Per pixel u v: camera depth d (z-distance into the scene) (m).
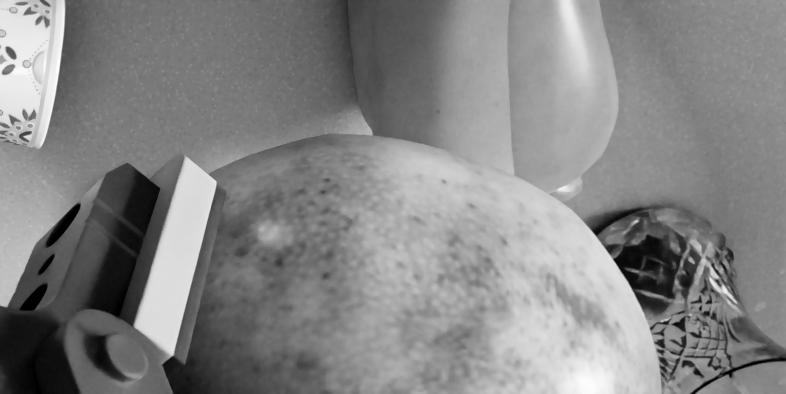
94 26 0.381
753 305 0.495
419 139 0.340
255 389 0.145
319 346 0.143
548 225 0.156
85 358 0.113
